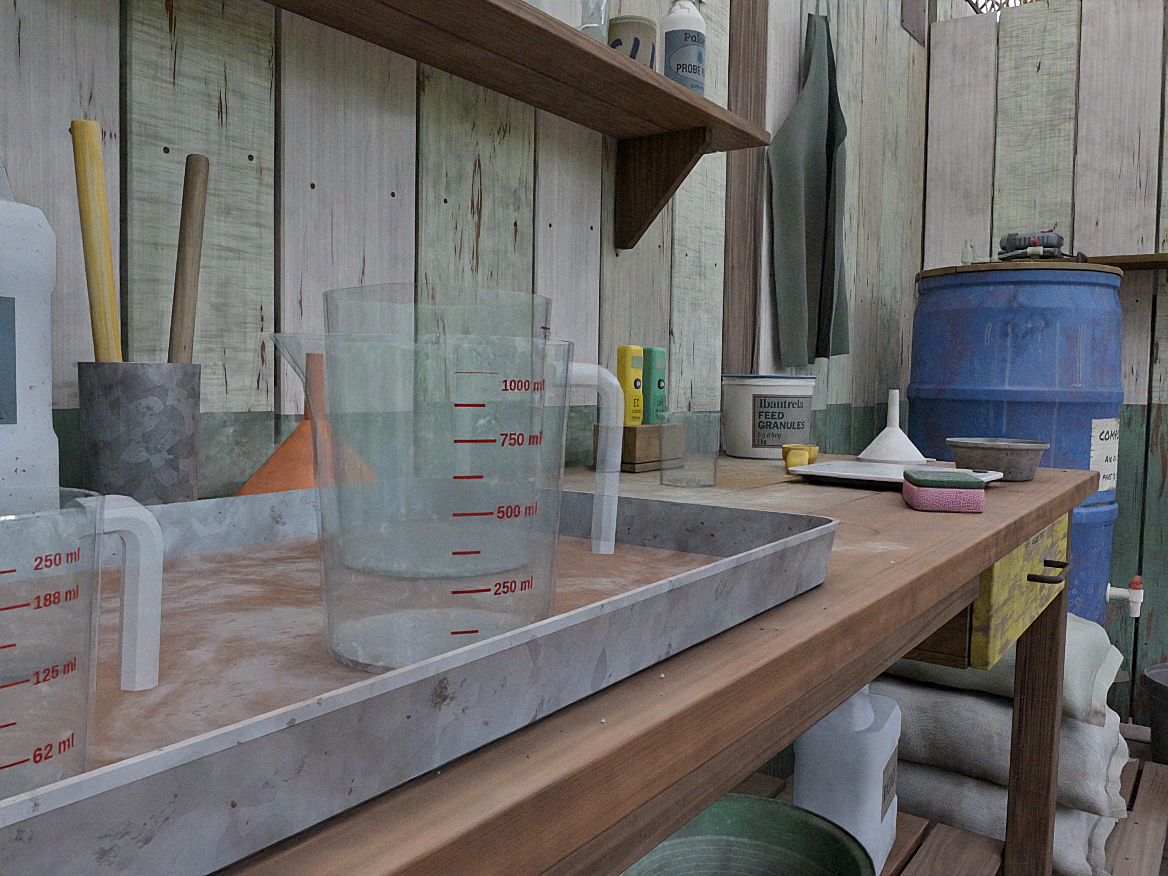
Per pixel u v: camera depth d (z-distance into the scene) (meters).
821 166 1.891
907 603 0.586
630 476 1.189
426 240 1.081
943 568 0.655
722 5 1.637
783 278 1.842
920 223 2.664
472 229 1.143
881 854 1.311
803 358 1.873
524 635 0.308
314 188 0.948
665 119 1.267
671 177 1.328
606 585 0.544
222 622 0.447
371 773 0.260
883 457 1.439
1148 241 2.356
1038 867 1.363
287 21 0.911
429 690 0.274
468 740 0.295
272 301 0.915
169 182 0.820
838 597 0.536
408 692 0.266
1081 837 1.546
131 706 0.331
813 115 1.872
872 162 2.309
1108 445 1.990
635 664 0.379
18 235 0.574
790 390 1.466
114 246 0.783
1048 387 1.937
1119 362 2.016
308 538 0.668
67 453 0.760
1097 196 2.420
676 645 0.407
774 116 1.832
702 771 0.454
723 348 1.708
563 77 1.096
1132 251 2.378
